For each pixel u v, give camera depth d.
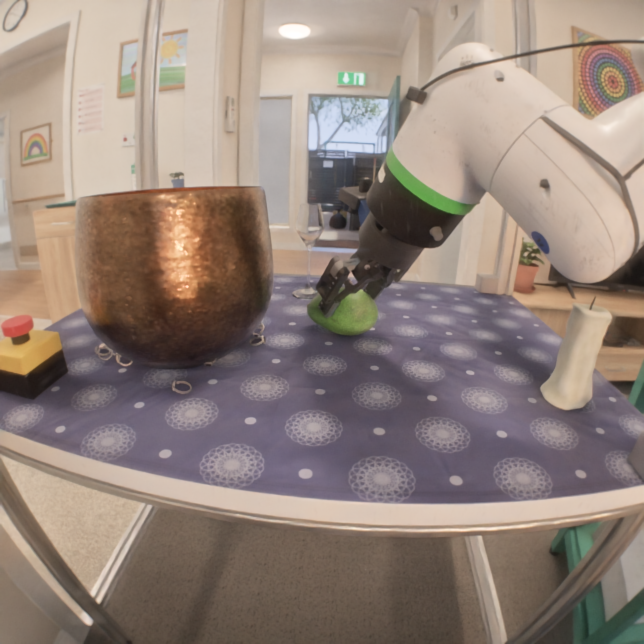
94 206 0.299
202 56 1.245
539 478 0.257
